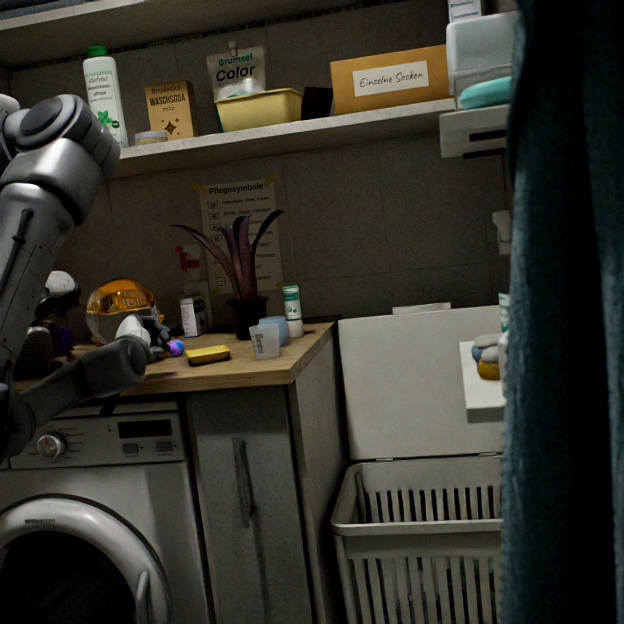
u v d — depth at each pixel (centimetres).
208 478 129.8
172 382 125.9
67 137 84.7
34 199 80.3
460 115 67.7
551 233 42.3
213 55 169.4
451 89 95.7
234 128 148.2
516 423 44.2
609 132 38.2
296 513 127.4
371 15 172.0
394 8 170.8
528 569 44.4
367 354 165.8
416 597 131.7
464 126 67.8
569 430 43.6
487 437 159.0
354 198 179.1
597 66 38.4
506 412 45.4
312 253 183.3
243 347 149.8
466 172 172.9
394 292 180.6
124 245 193.1
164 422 131.2
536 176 42.0
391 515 189.2
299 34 176.0
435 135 173.2
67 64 188.9
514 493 44.8
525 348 43.3
